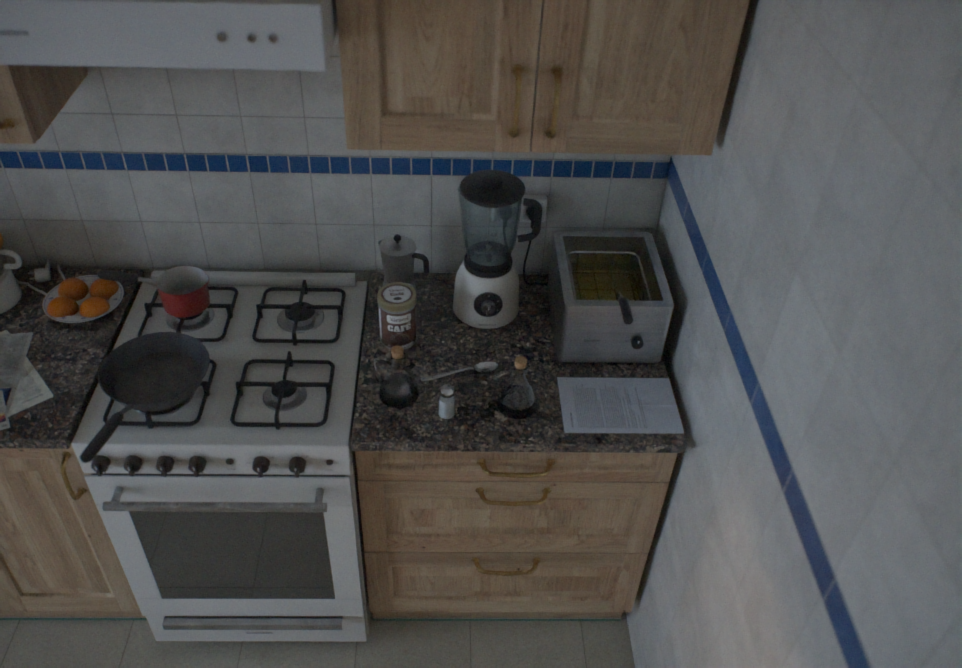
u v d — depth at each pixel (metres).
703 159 1.846
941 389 0.959
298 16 1.395
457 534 2.151
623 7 1.523
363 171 2.109
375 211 2.190
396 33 1.551
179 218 2.196
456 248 2.270
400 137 1.685
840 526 1.196
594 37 1.562
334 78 1.952
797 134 1.357
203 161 2.085
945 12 0.959
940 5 0.969
